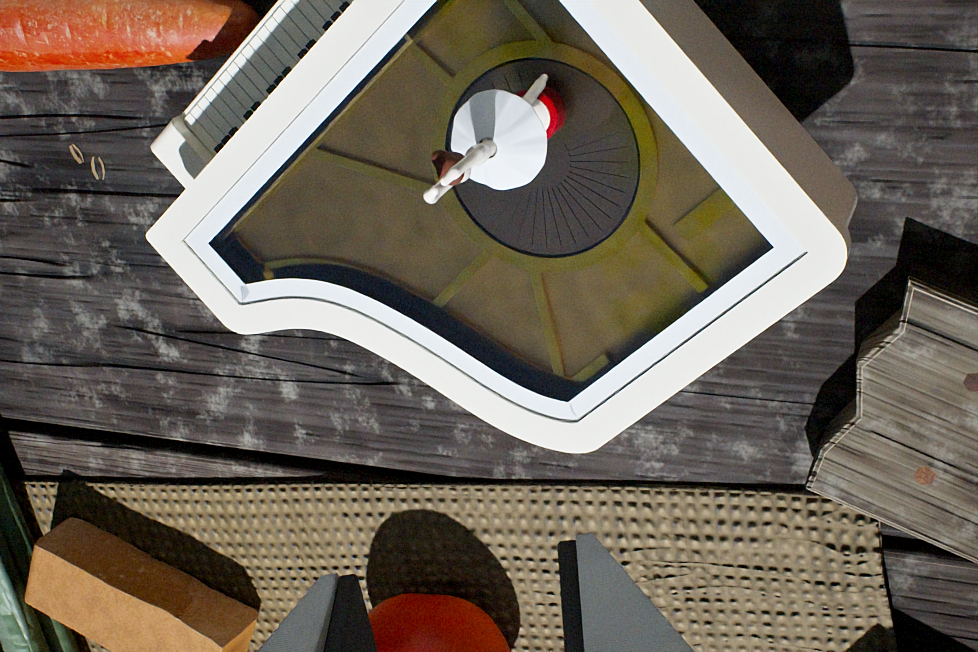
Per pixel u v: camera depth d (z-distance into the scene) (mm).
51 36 375
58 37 375
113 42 372
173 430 461
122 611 464
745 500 386
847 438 349
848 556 375
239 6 367
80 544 477
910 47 323
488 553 427
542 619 430
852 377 361
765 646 402
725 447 384
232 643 458
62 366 469
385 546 442
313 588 130
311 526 451
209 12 365
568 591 123
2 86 430
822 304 357
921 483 346
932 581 378
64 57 381
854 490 354
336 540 449
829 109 336
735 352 371
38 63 386
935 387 335
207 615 463
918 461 344
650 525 401
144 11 367
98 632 472
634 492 399
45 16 373
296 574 462
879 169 337
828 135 338
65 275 452
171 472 470
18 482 498
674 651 108
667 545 401
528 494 414
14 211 449
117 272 443
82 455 483
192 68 401
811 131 340
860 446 349
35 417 483
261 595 472
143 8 367
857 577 377
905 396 339
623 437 395
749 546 390
